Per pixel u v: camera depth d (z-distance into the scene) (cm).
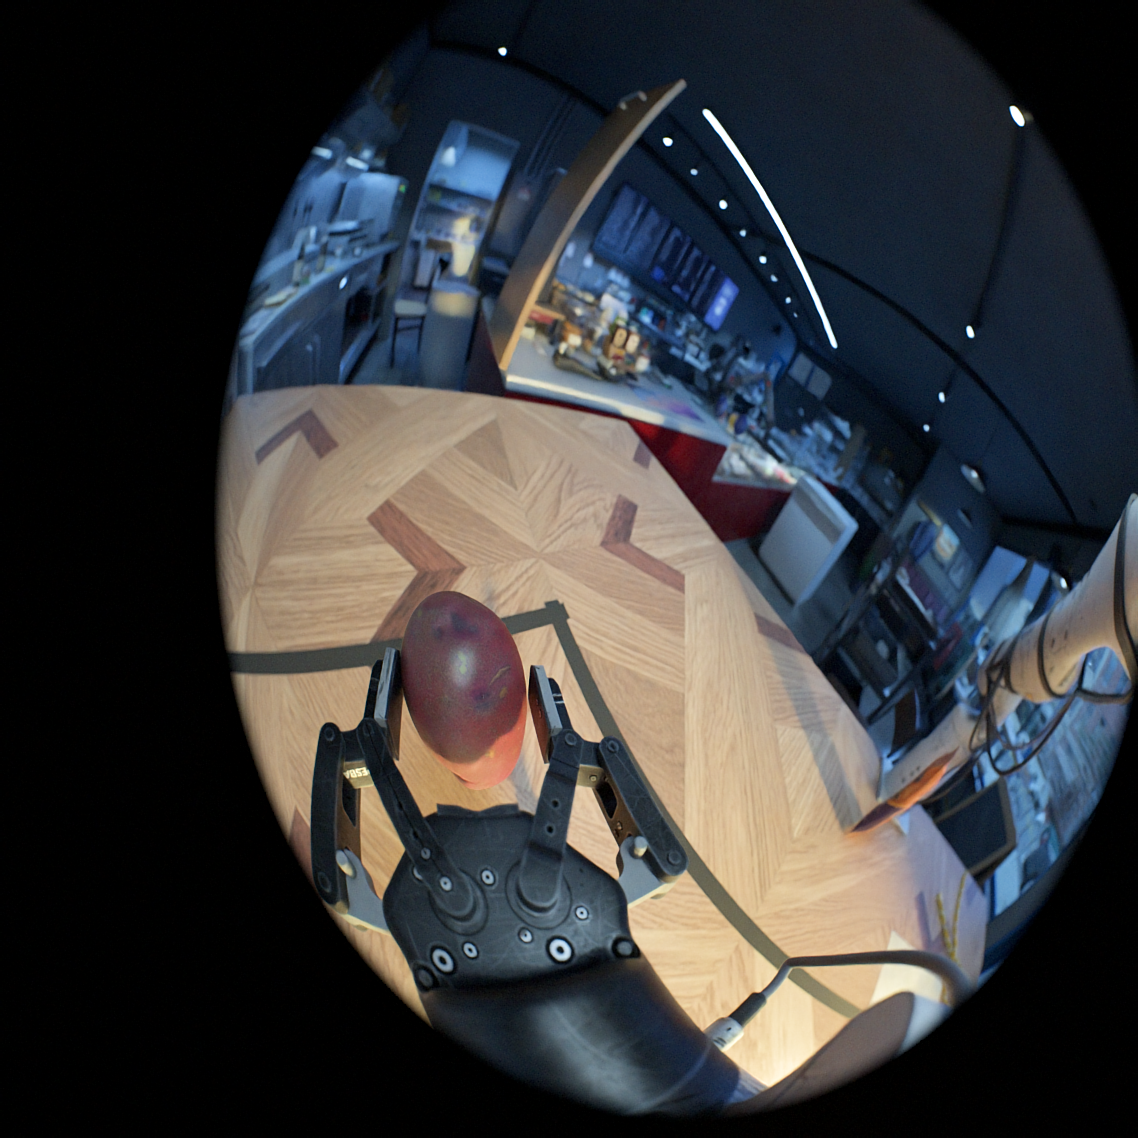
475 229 357.8
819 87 71.7
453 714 8.3
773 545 294.5
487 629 11.3
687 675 39.3
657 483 76.0
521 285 72.9
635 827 8.3
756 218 289.6
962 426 280.3
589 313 124.5
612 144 57.0
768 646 54.0
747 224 320.6
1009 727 110.0
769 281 480.2
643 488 70.0
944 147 46.2
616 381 125.0
